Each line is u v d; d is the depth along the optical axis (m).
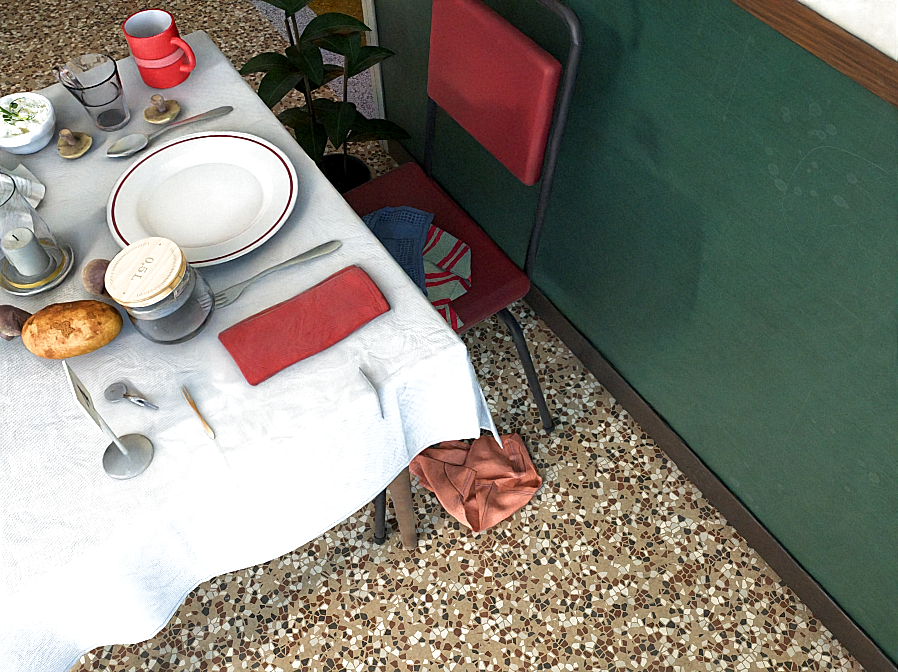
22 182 1.167
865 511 1.273
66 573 0.853
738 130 1.114
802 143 1.031
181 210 1.138
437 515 1.672
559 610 1.554
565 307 1.829
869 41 0.885
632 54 1.226
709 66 1.103
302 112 1.944
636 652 1.507
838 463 1.273
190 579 1.009
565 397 1.828
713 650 1.506
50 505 0.892
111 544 0.867
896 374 1.082
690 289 1.387
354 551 1.631
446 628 1.540
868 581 1.354
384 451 1.049
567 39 1.346
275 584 1.596
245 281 1.056
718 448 1.558
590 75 1.339
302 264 1.085
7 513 0.888
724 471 1.580
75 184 1.184
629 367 1.707
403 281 1.065
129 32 1.268
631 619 1.542
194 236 1.108
